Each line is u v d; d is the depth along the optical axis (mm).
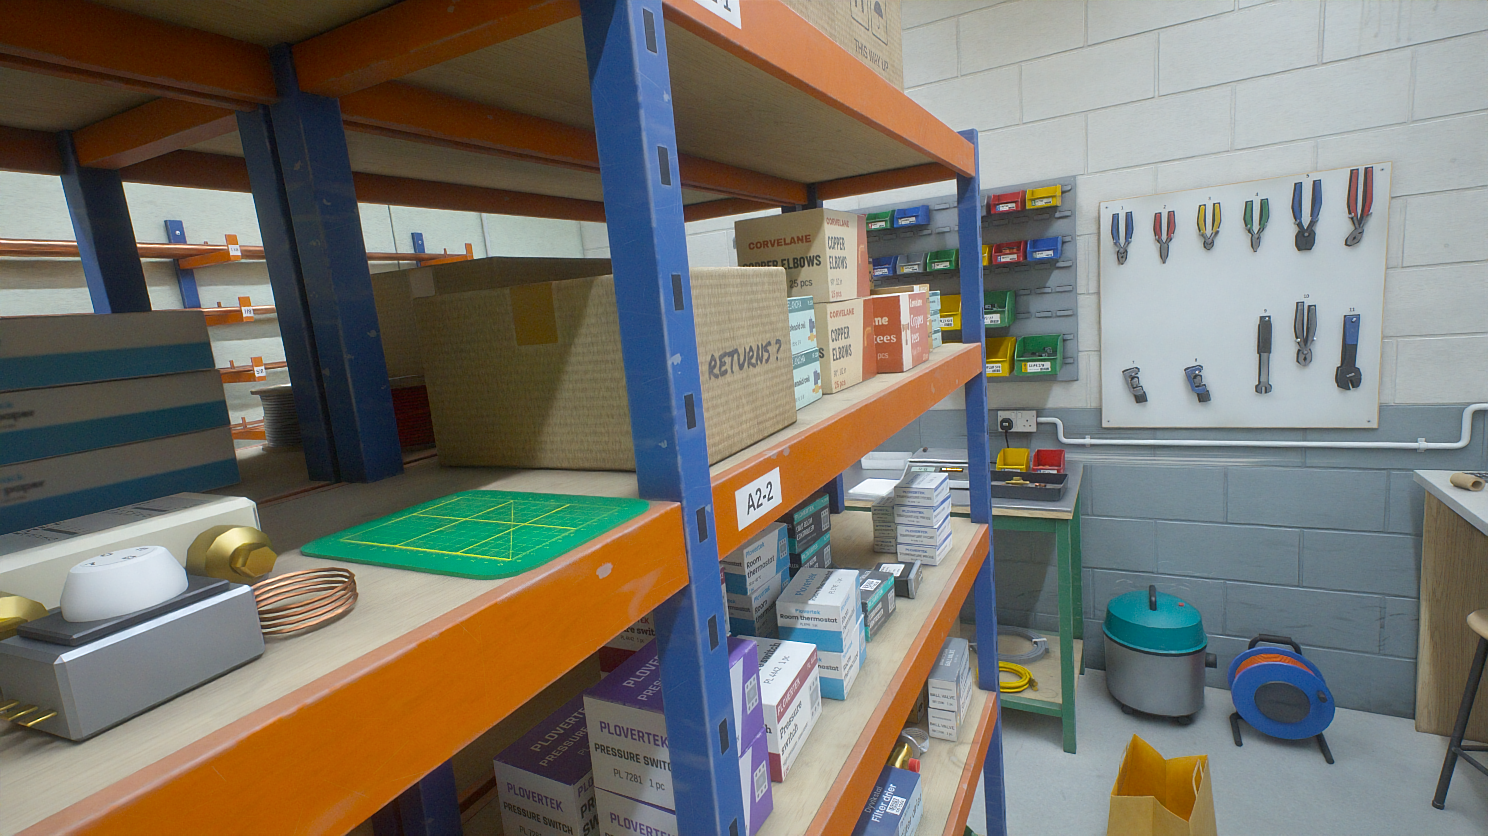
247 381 2217
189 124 635
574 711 737
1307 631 2699
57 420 553
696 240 3596
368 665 273
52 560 306
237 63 542
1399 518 2517
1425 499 2422
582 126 866
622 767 597
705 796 493
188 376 629
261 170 594
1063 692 2533
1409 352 2426
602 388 551
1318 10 2379
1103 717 2749
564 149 847
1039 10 2735
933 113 2972
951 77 2917
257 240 2487
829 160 1240
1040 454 2927
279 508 547
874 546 1333
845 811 712
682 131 936
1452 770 2166
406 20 496
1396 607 2567
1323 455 2580
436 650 296
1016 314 2942
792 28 612
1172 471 2804
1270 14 2434
